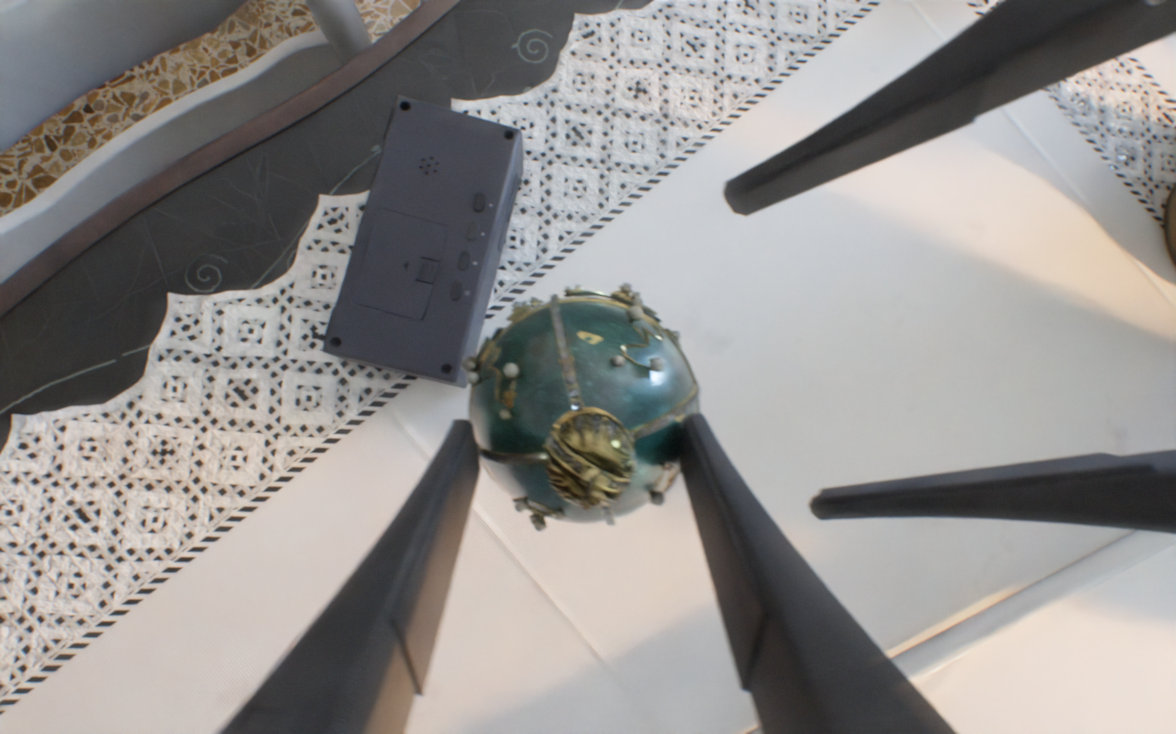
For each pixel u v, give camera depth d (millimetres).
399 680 65
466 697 253
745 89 301
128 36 322
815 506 103
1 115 312
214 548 248
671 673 265
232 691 242
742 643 70
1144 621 295
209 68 1063
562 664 259
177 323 255
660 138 293
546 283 278
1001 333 304
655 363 103
